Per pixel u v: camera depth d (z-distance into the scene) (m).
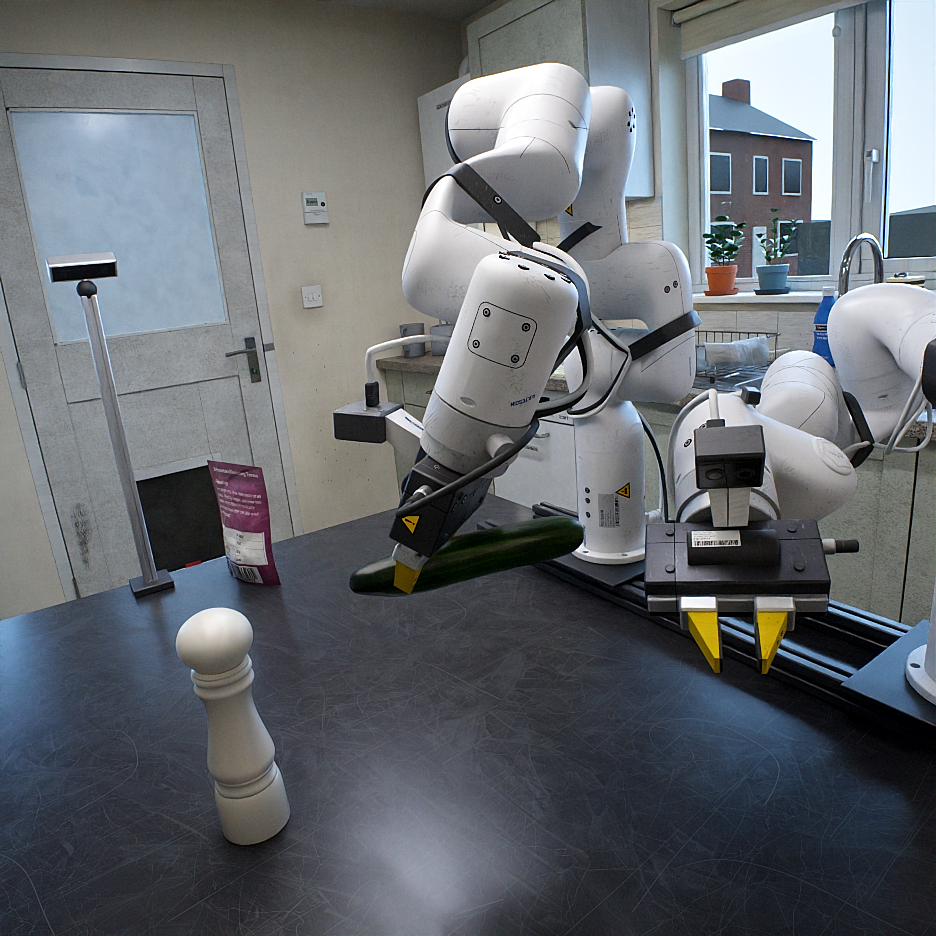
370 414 0.514
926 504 1.357
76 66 2.182
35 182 2.189
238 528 1.042
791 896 0.464
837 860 0.488
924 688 0.599
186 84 2.393
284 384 2.814
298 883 0.513
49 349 2.289
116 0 2.212
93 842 0.564
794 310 2.082
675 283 0.799
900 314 0.735
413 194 3.012
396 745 0.665
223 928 0.477
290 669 0.815
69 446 2.378
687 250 2.496
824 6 1.876
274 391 2.794
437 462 0.492
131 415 2.494
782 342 2.130
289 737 0.689
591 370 0.505
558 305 0.441
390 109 2.876
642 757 0.619
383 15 2.781
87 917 0.490
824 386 0.709
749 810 0.545
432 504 0.474
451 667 0.792
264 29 2.515
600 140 0.742
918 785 0.548
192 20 2.364
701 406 0.570
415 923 0.472
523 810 0.569
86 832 0.576
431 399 0.494
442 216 0.510
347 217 2.849
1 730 0.729
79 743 0.700
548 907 0.476
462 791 0.597
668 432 1.871
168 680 0.810
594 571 0.923
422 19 2.887
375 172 2.887
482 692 0.739
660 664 0.760
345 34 2.702
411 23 2.860
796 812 0.537
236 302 2.641
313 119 2.690
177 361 2.549
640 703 0.696
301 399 2.869
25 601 2.371
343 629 0.901
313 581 1.055
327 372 2.918
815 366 0.745
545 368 0.466
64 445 2.368
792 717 0.650
